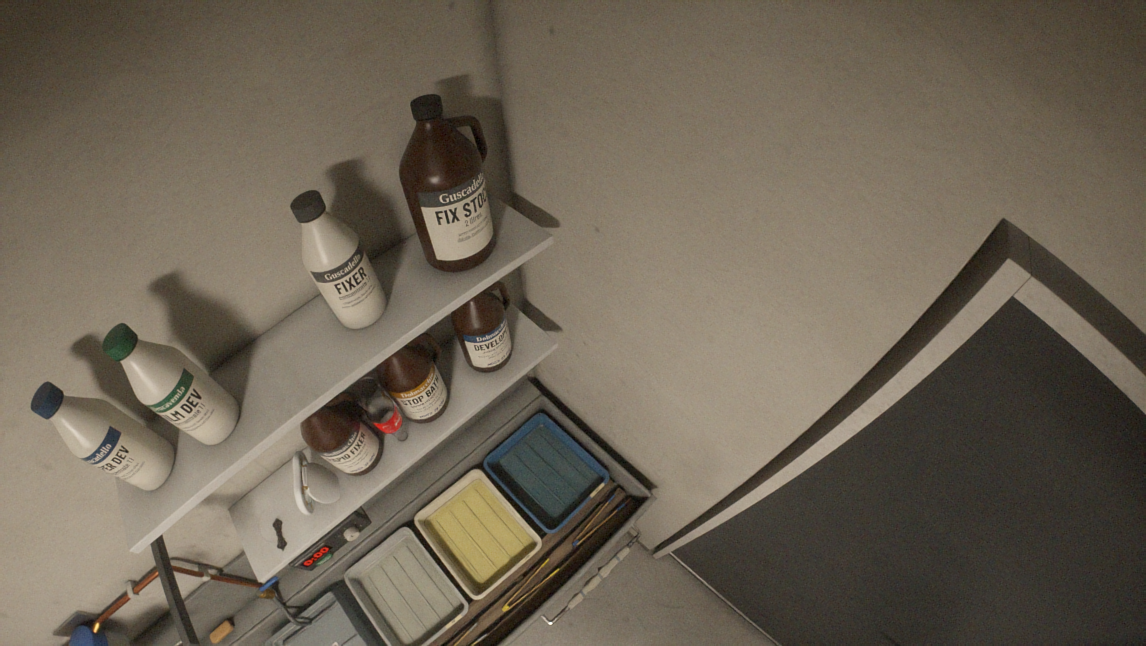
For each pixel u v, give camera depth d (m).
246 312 0.571
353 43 0.460
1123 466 0.246
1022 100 0.194
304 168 0.522
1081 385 0.276
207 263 0.479
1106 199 0.170
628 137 0.554
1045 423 0.329
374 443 0.798
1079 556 0.321
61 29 0.194
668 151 0.519
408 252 0.721
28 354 0.304
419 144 0.523
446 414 0.899
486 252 0.689
